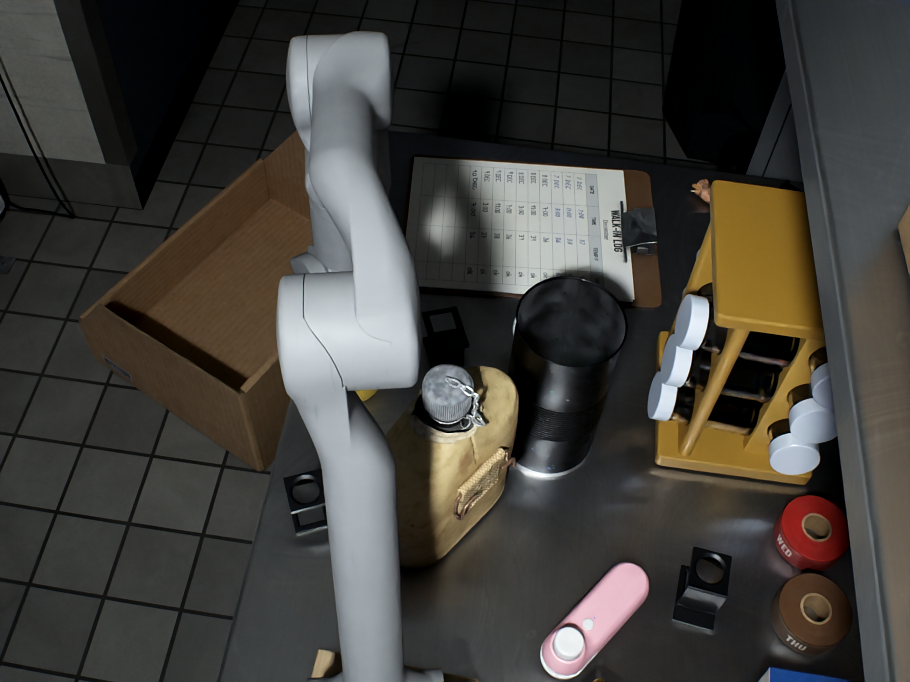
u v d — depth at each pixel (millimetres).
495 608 890
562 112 2640
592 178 1229
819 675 788
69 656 1696
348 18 2856
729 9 2122
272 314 2174
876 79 526
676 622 889
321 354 485
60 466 1924
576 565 919
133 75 2184
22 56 1996
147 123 2310
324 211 735
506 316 1095
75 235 2296
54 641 1710
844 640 884
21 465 1920
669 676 858
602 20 2908
